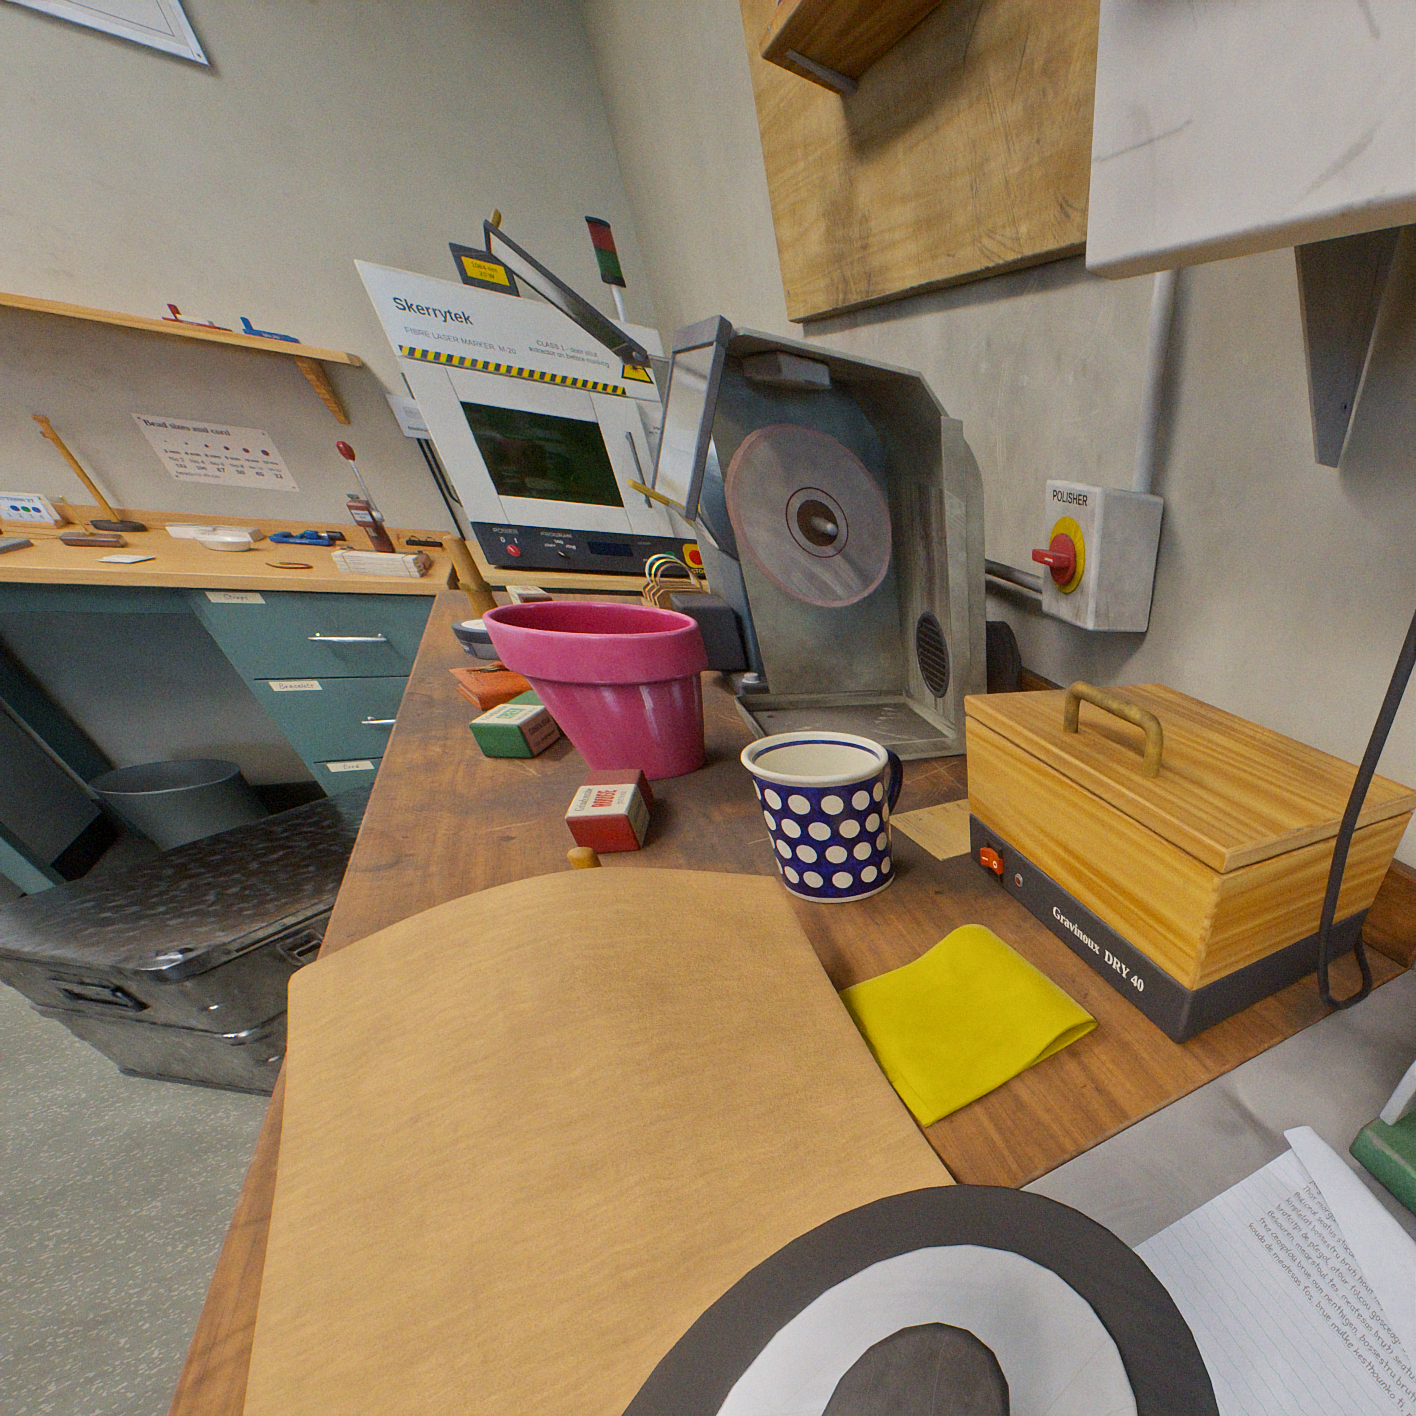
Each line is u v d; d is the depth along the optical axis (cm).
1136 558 55.1
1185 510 53.0
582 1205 22.8
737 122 99.9
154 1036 110.4
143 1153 107.8
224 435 153.5
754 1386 11.3
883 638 76.2
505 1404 19.2
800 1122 27.9
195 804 154.7
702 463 45.2
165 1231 98.8
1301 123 23.4
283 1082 27.6
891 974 38.0
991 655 72.4
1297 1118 33.7
